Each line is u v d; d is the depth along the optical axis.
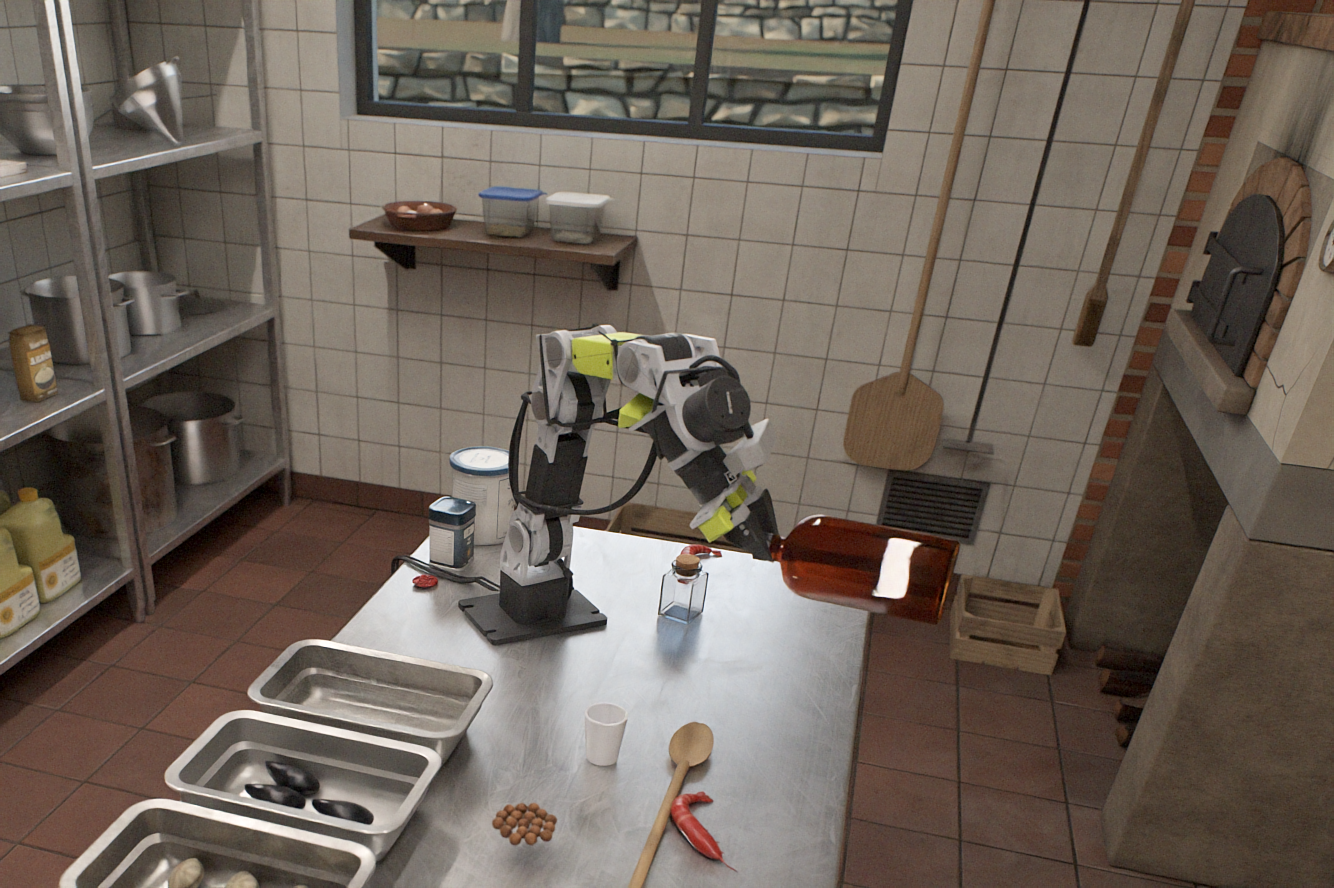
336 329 3.903
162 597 3.594
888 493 3.618
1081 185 3.051
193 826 1.160
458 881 1.178
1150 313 3.155
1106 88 2.928
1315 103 2.313
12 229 3.290
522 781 1.326
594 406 1.419
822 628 1.662
